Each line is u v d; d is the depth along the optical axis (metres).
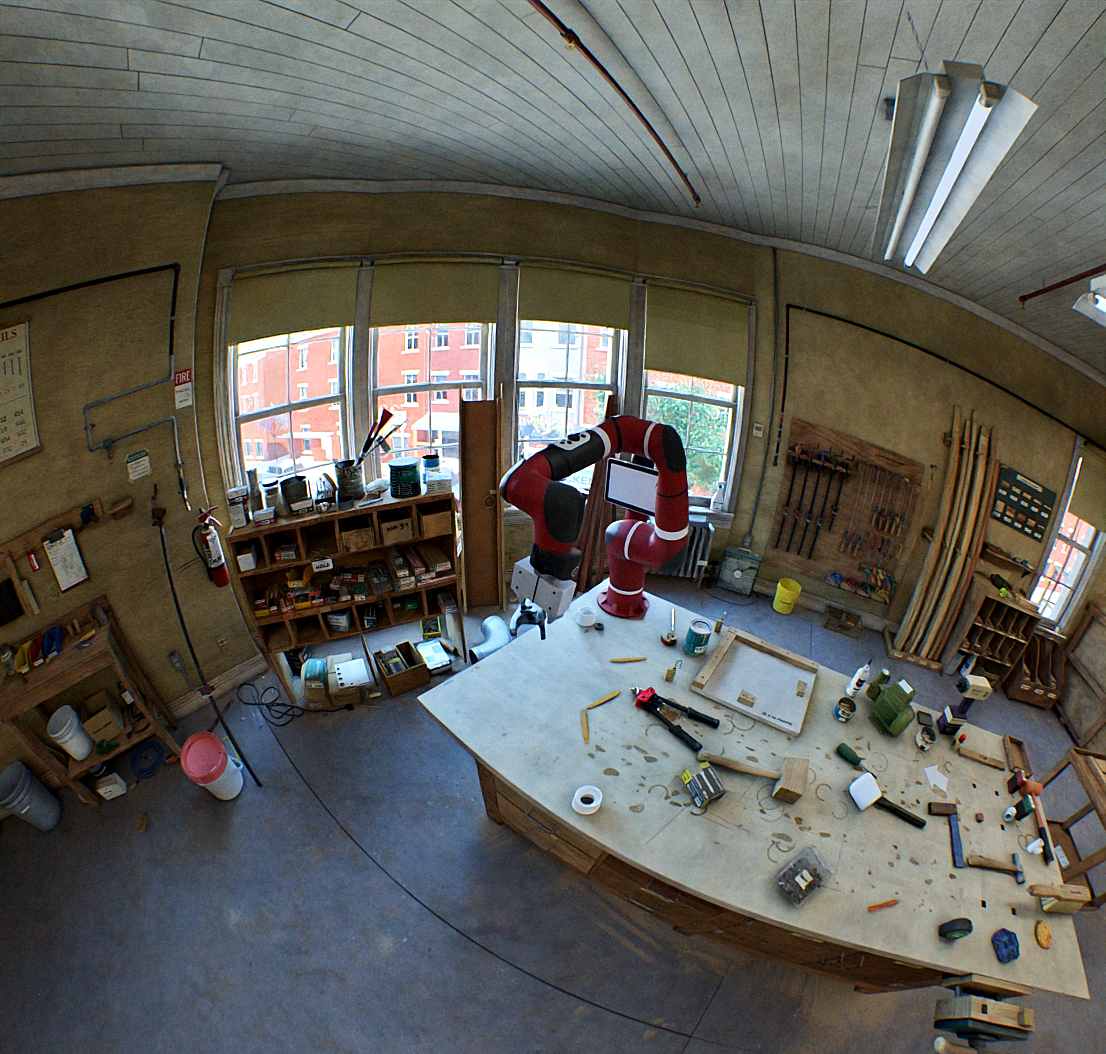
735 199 1.538
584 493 3.080
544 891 0.995
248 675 1.809
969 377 1.246
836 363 2.114
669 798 0.725
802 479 2.623
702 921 0.618
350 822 1.172
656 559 1.199
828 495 2.508
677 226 2.195
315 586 1.781
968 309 1.002
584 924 0.831
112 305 0.551
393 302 2.005
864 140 0.411
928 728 0.615
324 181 1.250
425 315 2.137
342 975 0.423
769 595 3.082
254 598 1.562
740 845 0.552
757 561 3.026
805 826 0.539
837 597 2.669
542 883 1.034
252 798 1.075
